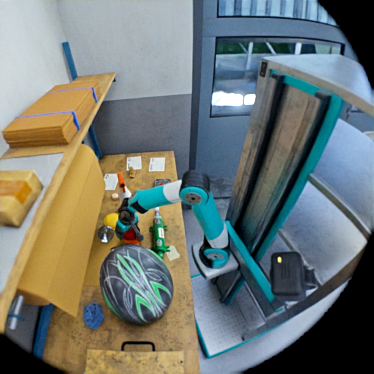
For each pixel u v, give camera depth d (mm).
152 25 1081
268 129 581
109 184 1304
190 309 725
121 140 1581
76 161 733
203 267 854
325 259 539
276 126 561
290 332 1175
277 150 580
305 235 613
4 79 632
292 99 482
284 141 545
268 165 632
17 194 350
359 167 477
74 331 684
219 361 1122
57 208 569
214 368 1088
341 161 503
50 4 923
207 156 1850
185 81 1289
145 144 1606
